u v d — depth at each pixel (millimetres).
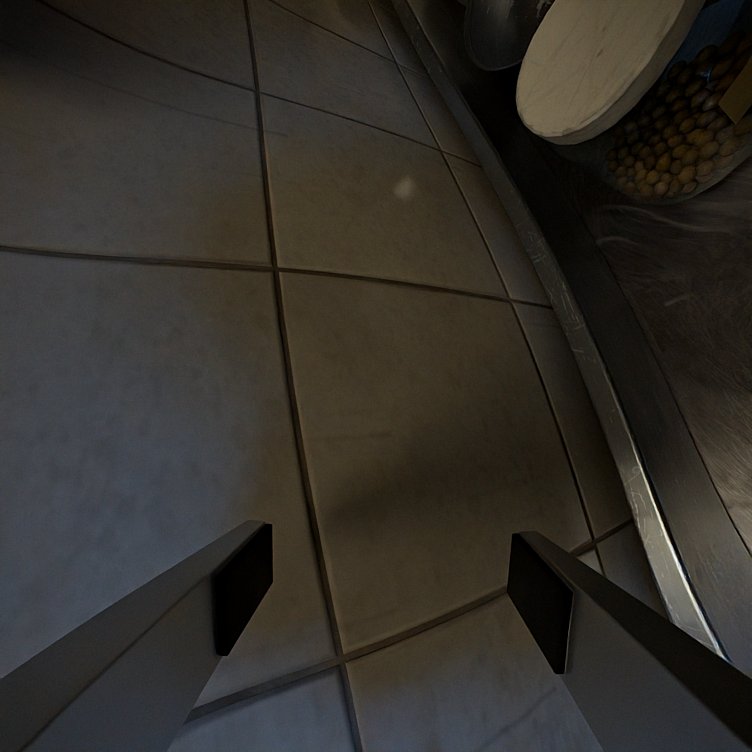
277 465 127
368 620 119
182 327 130
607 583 62
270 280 156
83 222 127
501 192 261
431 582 135
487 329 210
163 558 100
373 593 124
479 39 306
